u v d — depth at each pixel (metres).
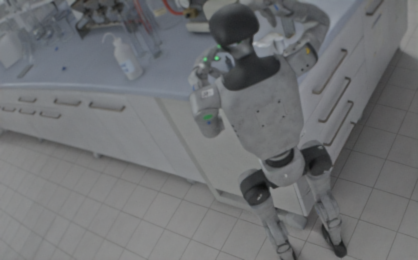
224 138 1.506
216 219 2.104
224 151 1.602
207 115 0.944
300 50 0.928
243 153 1.557
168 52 1.425
